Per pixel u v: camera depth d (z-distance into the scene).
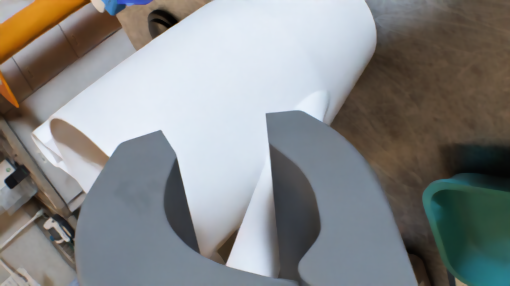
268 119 0.169
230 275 0.108
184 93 0.282
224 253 0.798
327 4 0.349
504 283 0.432
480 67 0.340
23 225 2.808
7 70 2.091
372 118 0.456
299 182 0.141
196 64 0.294
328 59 0.334
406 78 0.397
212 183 0.280
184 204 0.158
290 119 0.168
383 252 0.109
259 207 0.261
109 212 0.129
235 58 0.300
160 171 0.144
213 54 0.299
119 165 0.152
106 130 0.264
